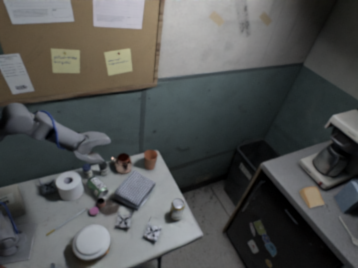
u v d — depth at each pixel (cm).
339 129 114.9
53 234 106.8
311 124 172.6
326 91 158.0
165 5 99.5
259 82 160.9
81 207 117.9
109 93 115.6
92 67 101.5
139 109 130.6
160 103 134.5
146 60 110.6
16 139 110.0
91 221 113.6
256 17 124.2
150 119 139.3
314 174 129.5
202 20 111.7
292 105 183.8
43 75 94.8
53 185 121.8
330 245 107.2
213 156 199.5
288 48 151.4
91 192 124.7
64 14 84.2
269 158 204.5
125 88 115.1
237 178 203.8
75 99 109.7
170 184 136.0
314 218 113.8
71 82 101.7
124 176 135.2
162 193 130.9
